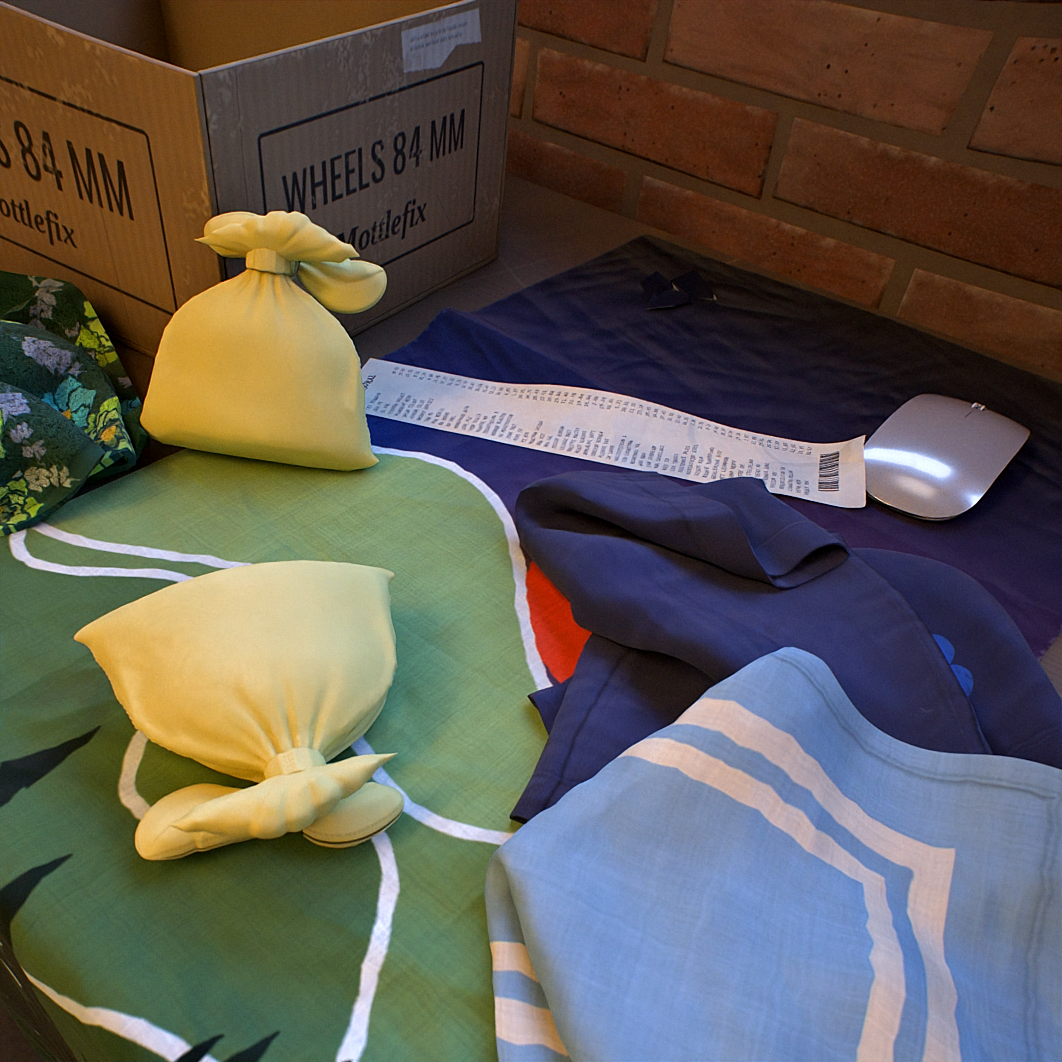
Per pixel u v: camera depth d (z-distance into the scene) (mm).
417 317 581
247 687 302
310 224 416
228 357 424
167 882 302
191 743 304
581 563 378
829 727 327
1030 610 414
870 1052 258
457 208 583
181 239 460
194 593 322
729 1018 261
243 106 425
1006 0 560
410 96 506
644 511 401
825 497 464
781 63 643
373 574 353
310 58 442
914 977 273
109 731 344
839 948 278
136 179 455
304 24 630
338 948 290
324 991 280
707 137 699
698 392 533
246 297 422
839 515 456
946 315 652
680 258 657
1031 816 311
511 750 347
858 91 622
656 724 340
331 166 484
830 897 296
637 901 288
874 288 674
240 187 444
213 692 302
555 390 517
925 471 458
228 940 289
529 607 402
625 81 719
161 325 508
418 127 522
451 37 511
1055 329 614
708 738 308
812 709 322
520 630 392
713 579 397
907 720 347
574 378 519
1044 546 448
